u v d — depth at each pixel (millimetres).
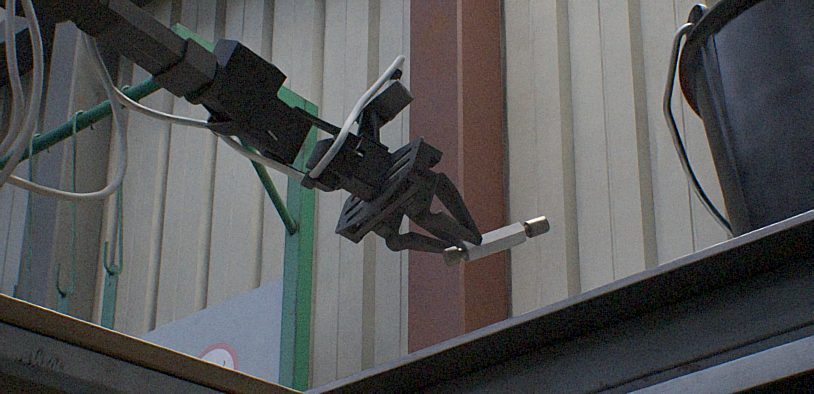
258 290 2567
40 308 1057
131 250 3092
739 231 1373
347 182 1634
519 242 1711
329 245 2743
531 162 2517
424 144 1625
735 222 1382
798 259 1175
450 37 2579
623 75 2461
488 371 1321
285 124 1618
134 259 3075
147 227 3085
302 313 2467
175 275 2978
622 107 2439
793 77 1327
